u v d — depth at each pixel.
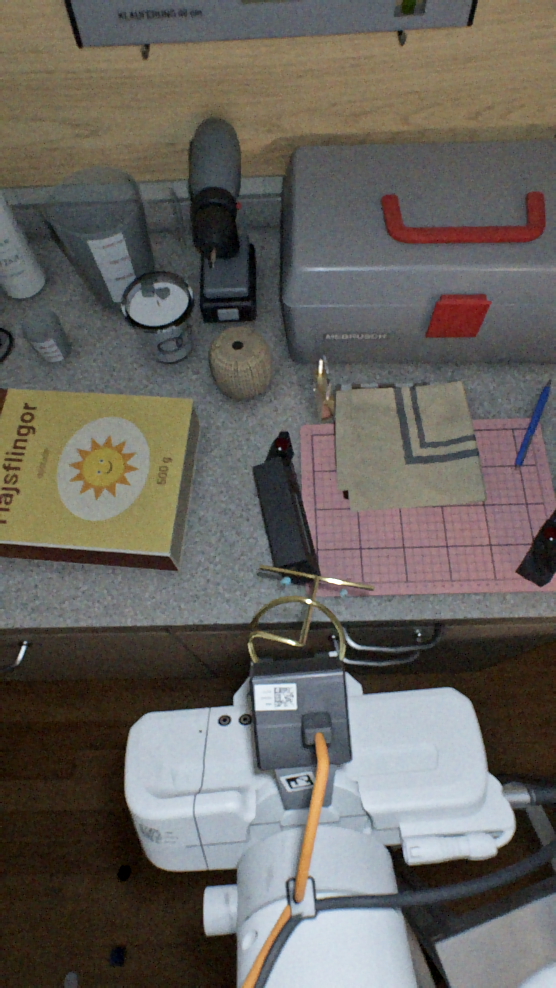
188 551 0.720
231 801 0.300
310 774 0.273
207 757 0.335
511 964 0.612
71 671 1.282
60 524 0.667
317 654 0.407
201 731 0.350
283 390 0.797
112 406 0.720
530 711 1.480
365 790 0.310
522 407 0.774
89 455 0.697
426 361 0.799
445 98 0.711
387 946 0.243
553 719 1.471
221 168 0.666
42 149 0.762
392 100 0.711
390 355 0.787
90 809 1.437
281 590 0.699
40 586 0.711
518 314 0.698
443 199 0.683
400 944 0.250
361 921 0.246
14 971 1.327
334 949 0.235
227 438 0.774
